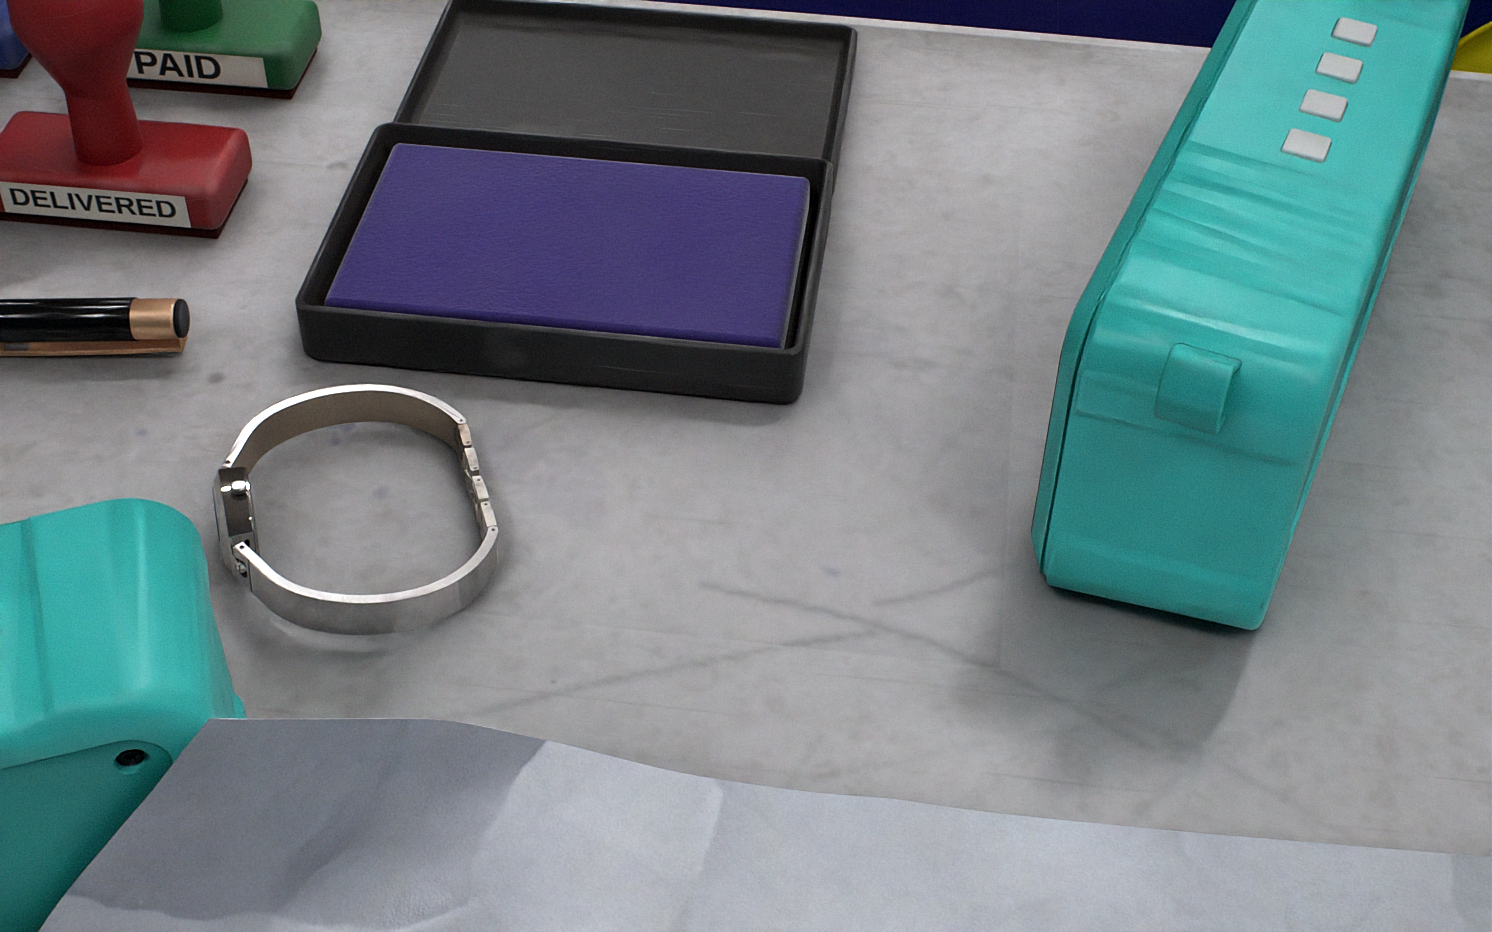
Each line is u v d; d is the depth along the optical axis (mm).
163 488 406
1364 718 367
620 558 394
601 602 385
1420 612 386
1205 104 385
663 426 422
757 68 517
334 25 536
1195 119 383
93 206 461
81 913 297
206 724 280
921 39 534
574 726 363
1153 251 353
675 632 380
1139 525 363
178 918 306
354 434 419
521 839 335
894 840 342
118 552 294
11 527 298
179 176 458
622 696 368
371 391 412
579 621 382
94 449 414
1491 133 507
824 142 493
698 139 493
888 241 469
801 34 525
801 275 453
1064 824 346
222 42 500
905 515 404
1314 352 334
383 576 389
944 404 428
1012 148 498
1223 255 351
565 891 333
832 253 466
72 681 276
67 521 297
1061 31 1731
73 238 466
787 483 410
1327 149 375
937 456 416
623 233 447
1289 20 409
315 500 404
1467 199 486
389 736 315
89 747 277
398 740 317
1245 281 348
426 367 431
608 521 401
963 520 403
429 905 327
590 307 428
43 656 280
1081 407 347
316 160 490
